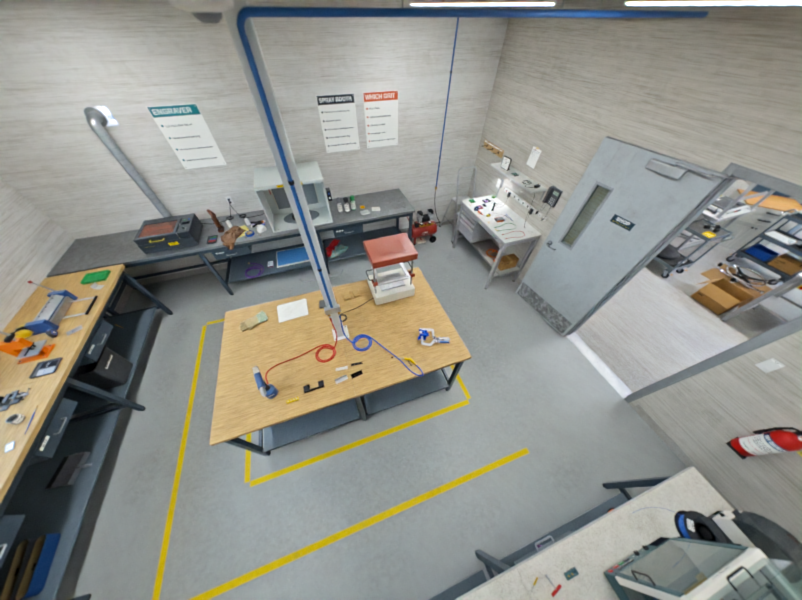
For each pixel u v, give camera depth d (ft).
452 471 7.708
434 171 13.411
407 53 9.469
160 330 10.968
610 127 7.475
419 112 11.080
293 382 6.467
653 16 3.683
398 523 6.923
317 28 8.254
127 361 8.931
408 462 7.853
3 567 5.842
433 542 6.682
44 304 8.084
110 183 9.421
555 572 4.320
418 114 11.126
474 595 4.144
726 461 6.895
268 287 12.687
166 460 7.842
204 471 7.664
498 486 7.475
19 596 5.389
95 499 7.212
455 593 5.632
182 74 8.031
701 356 10.330
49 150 8.298
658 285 12.975
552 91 8.827
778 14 4.590
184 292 12.426
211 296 12.268
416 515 7.035
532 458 7.946
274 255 13.211
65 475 6.979
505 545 6.655
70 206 9.532
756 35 4.851
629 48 6.631
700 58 5.562
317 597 6.046
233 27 2.547
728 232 11.653
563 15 3.311
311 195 11.457
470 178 14.479
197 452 7.988
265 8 2.475
